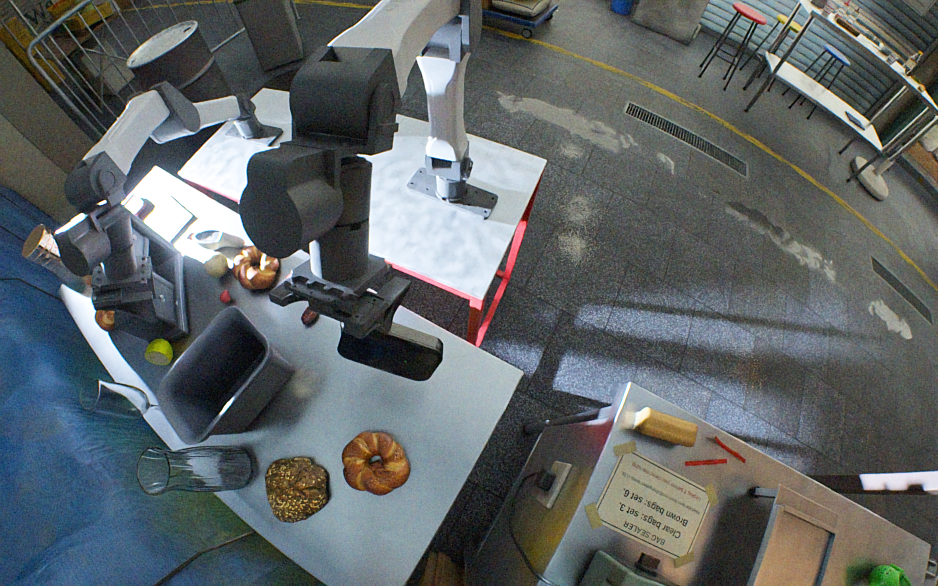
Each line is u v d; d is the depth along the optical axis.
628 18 2.634
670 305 1.439
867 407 1.206
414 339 0.421
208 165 0.781
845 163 1.996
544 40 2.315
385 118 0.238
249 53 2.346
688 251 1.553
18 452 0.347
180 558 0.398
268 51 2.042
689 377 1.311
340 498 0.505
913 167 2.043
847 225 1.699
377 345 0.416
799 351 1.344
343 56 0.231
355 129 0.227
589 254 1.533
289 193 0.190
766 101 2.222
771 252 1.570
